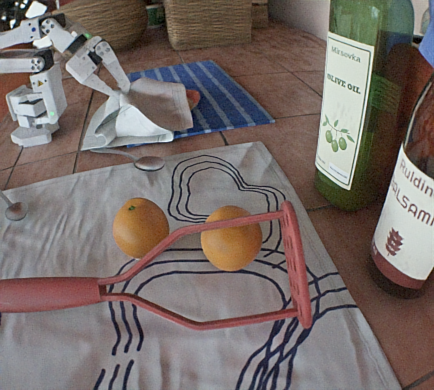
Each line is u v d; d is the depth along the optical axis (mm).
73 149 456
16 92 482
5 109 904
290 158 406
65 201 364
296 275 204
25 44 995
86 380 206
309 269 276
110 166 412
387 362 202
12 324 239
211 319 246
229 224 226
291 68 674
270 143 434
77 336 235
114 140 460
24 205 350
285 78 624
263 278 273
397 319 229
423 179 179
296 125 471
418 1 488
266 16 1002
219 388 203
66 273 284
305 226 315
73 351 224
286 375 206
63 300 227
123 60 799
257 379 206
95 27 758
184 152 427
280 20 1164
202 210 341
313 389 196
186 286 271
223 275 278
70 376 208
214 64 695
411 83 258
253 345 227
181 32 793
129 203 276
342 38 234
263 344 227
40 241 316
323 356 214
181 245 306
